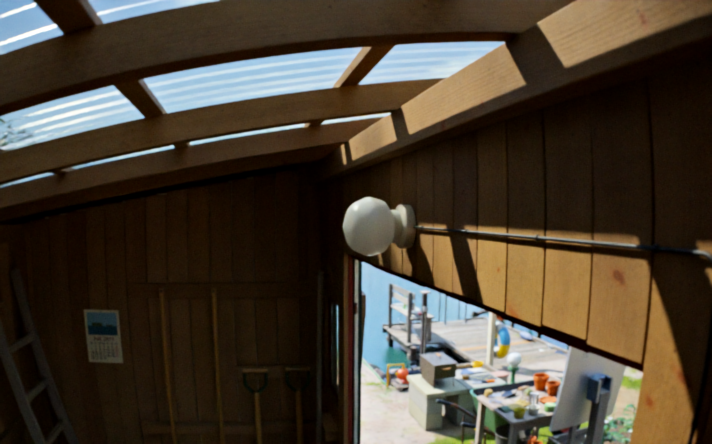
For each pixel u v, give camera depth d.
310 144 1.656
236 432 2.531
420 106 0.972
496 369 6.024
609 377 2.536
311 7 0.533
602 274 0.535
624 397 4.931
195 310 2.531
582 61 0.466
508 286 0.766
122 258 2.438
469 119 0.757
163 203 2.476
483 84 0.702
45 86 0.472
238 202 2.557
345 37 0.543
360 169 1.671
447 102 0.839
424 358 4.950
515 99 0.615
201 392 2.549
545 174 0.662
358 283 2.089
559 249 0.628
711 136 0.357
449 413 4.871
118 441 2.452
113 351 2.438
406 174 1.268
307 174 2.628
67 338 2.381
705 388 0.356
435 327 9.230
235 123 1.062
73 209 2.503
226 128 1.058
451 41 0.608
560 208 0.625
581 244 0.579
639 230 0.470
